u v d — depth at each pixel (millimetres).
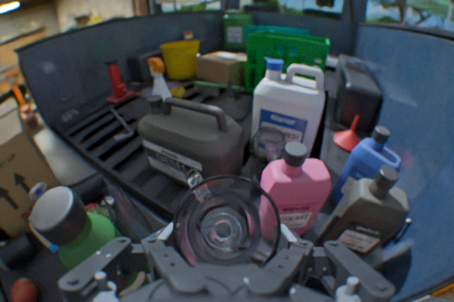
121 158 619
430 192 234
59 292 260
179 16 1554
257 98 502
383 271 286
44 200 146
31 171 359
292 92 449
